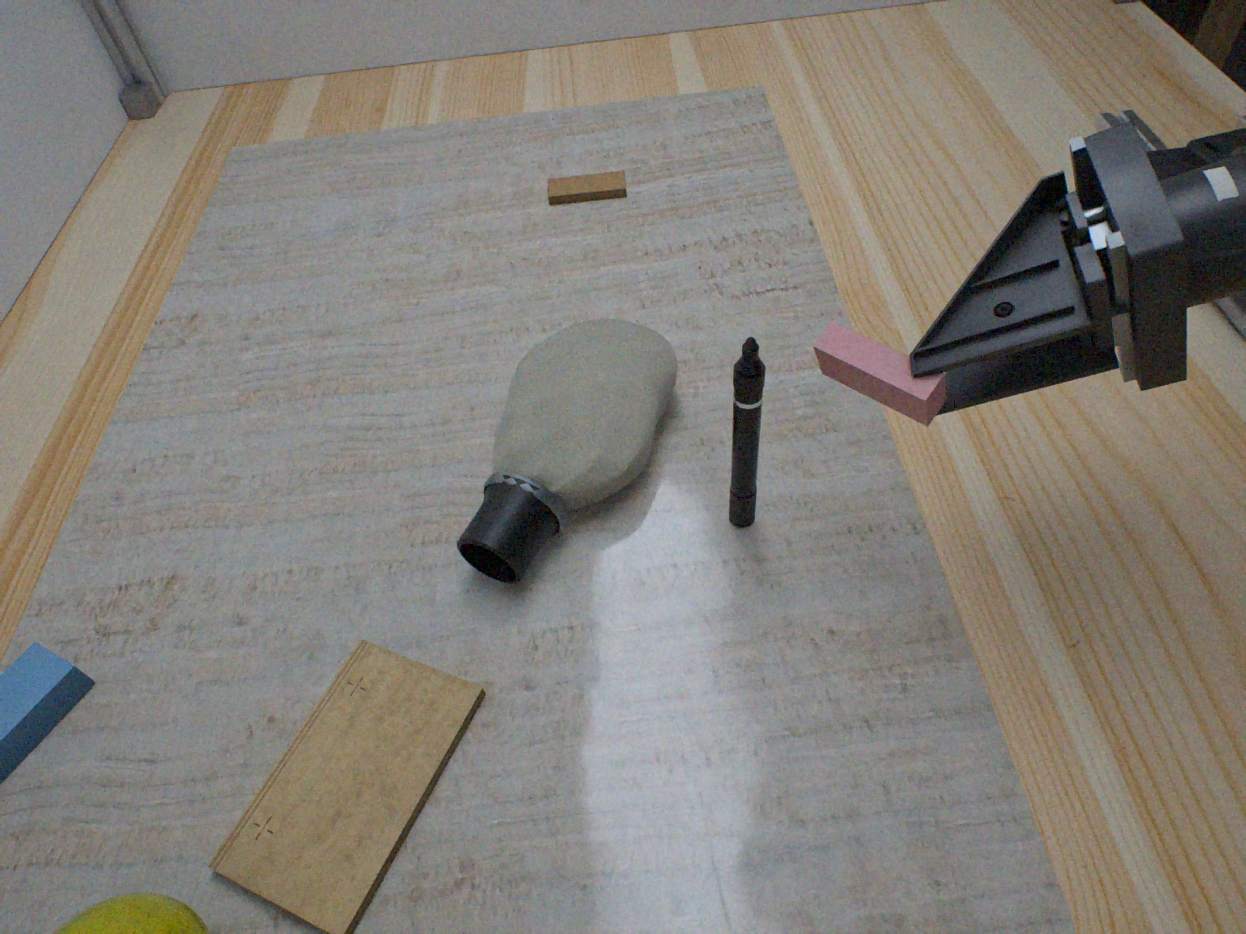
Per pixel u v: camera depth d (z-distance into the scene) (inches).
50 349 27.05
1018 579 18.62
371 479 22.18
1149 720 16.39
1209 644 17.27
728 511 20.48
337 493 21.98
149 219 31.60
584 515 20.79
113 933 13.03
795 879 15.11
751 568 19.38
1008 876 14.83
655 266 26.94
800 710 17.11
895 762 16.27
